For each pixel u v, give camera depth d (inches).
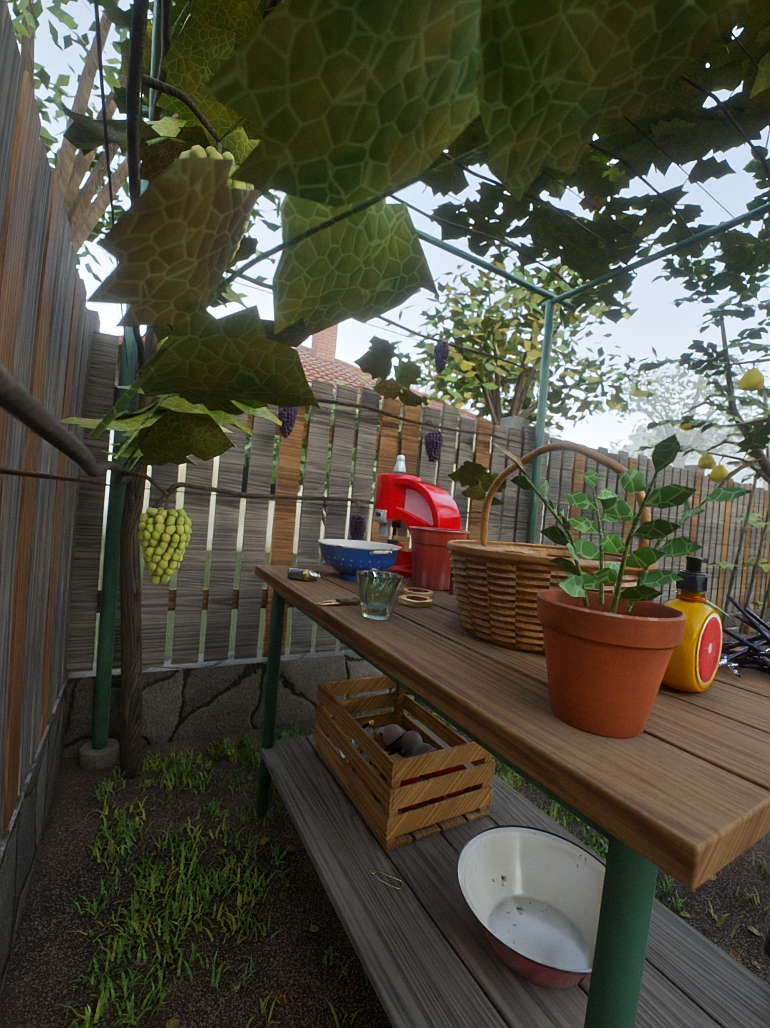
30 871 38.60
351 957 34.94
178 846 44.80
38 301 29.42
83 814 47.74
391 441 80.15
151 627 62.19
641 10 7.33
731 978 26.76
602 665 15.63
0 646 26.61
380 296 13.54
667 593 130.14
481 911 29.94
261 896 39.91
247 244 42.15
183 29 20.70
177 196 6.93
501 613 25.79
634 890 13.33
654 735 16.54
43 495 35.74
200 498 64.59
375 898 31.35
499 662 23.88
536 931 29.47
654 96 9.07
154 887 39.32
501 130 8.59
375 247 12.12
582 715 16.31
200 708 65.97
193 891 39.67
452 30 7.34
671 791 12.84
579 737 15.87
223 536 66.49
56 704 50.25
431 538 44.07
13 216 22.07
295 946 35.44
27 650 33.92
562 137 9.50
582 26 7.37
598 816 12.79
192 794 53.14
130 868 41.22
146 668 63.39
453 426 86.96
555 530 18.70
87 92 149.73
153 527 29.07
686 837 10.85
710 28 7.74
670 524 14.87
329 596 37.28
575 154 10.11
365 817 39.28
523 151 9.36
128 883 39.71
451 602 39.30
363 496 77.91
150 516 29.33
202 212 8.15
